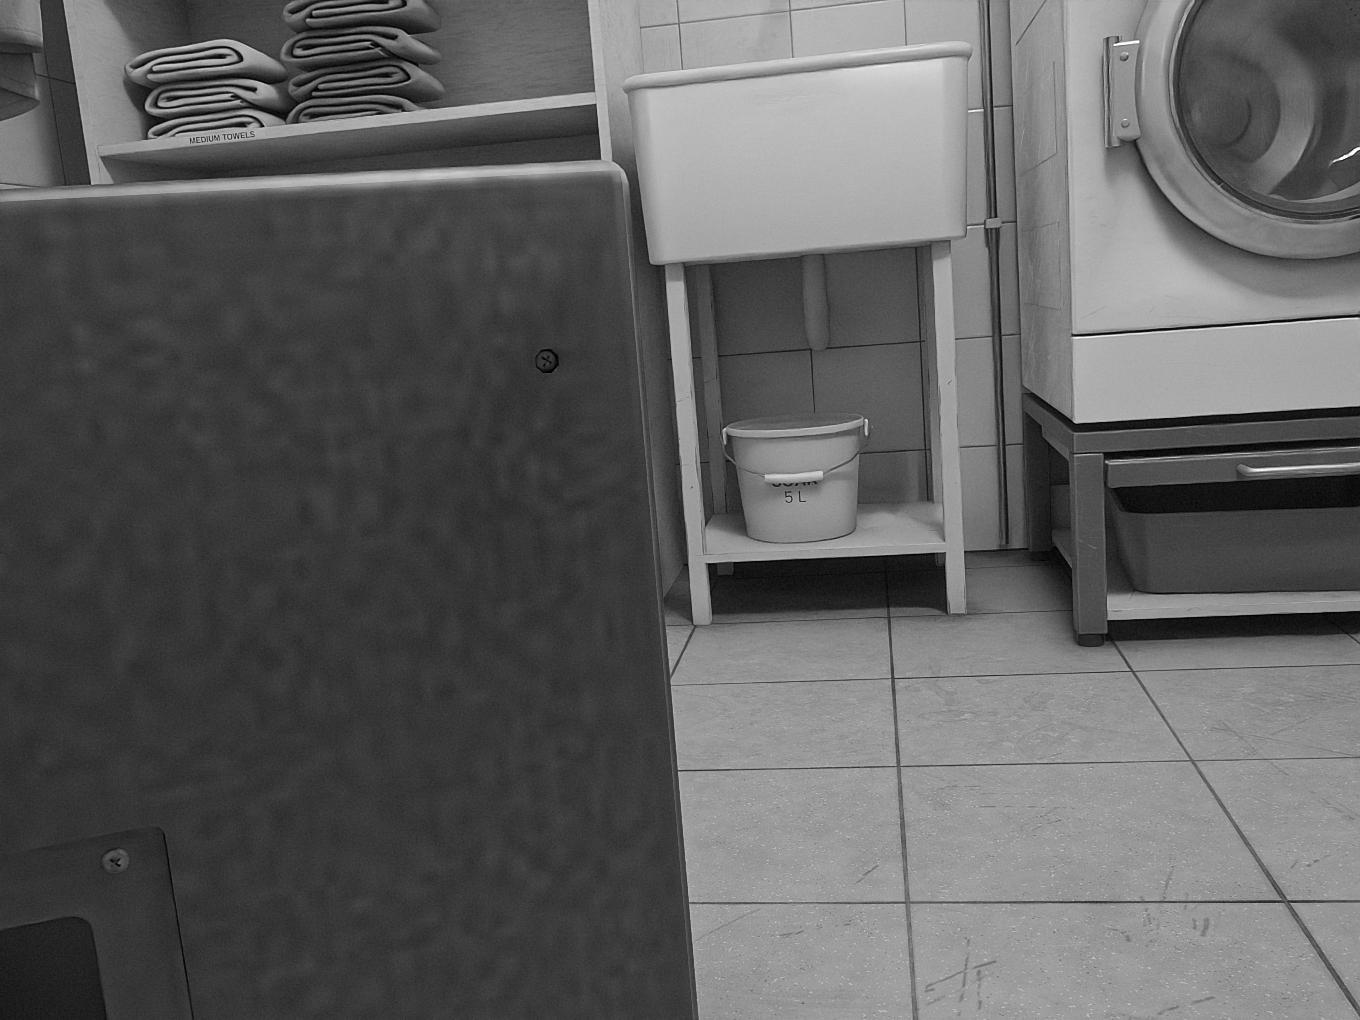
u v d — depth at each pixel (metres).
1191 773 1.296
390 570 0.432
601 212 0.438
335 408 0.419
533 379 0.438
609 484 0.452
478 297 0.429
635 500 0.456
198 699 0.418
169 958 0.430
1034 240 1.964
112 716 0.410
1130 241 1.626
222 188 0.401
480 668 0.446
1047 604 1.970
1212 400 1.648
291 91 2.126
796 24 2.242
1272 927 0.994
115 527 0.403
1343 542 1.703
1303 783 1.251
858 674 1.702
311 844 0.436
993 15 2.191
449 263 0.424
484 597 0.443
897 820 1.242
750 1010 0.939
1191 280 1.624
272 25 2.367
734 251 1.877
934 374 2.222
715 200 1.864
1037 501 2.234
